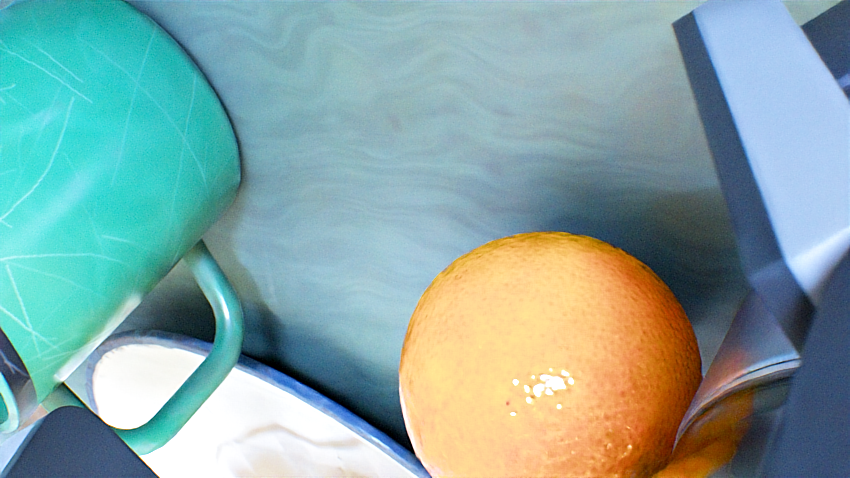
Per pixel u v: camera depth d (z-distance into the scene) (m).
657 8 0.176
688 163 0.194
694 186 0.197
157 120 0.245
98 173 0.233
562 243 0.202
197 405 0.274
